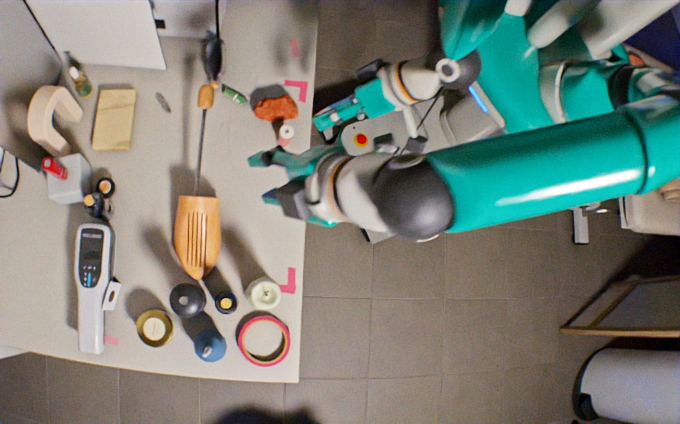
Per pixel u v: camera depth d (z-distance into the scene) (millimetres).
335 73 1707
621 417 1395
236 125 795
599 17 737
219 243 731
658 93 314
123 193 726
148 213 730
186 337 702
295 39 856
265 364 708
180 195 748
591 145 283
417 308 1586
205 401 1363
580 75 640
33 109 575
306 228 1560
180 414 1333
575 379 1674
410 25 1841
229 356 711
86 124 733
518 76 721
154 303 702
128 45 693
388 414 1483
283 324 730
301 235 780
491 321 1639
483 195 308
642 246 1916
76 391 1261
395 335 1549
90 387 1277
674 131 266
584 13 611
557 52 759
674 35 2488
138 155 745
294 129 817
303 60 850
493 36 729
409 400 1509
